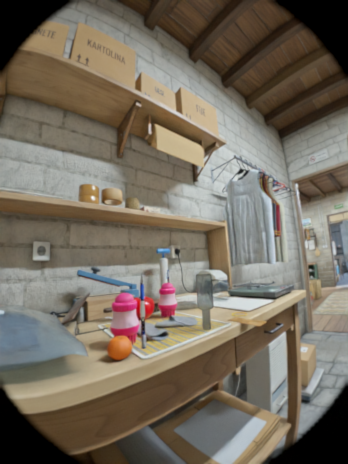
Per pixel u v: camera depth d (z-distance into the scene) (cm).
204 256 152.3
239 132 221.6
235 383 155.2
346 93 221.8
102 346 46.0
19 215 80.7
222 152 191.3
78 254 95.0
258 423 88.1
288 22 147.6
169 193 139.2
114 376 32.7
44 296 82.6
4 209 74.4
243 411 100.0
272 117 271.3
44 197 72.1
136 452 65.7
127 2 137.2
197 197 157.5
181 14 151.3
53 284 85.8
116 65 91.7
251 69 207.0
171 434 88.6
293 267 268.4
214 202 170.8
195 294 125.9
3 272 73.5
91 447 31.6
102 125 113.1
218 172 181.4
